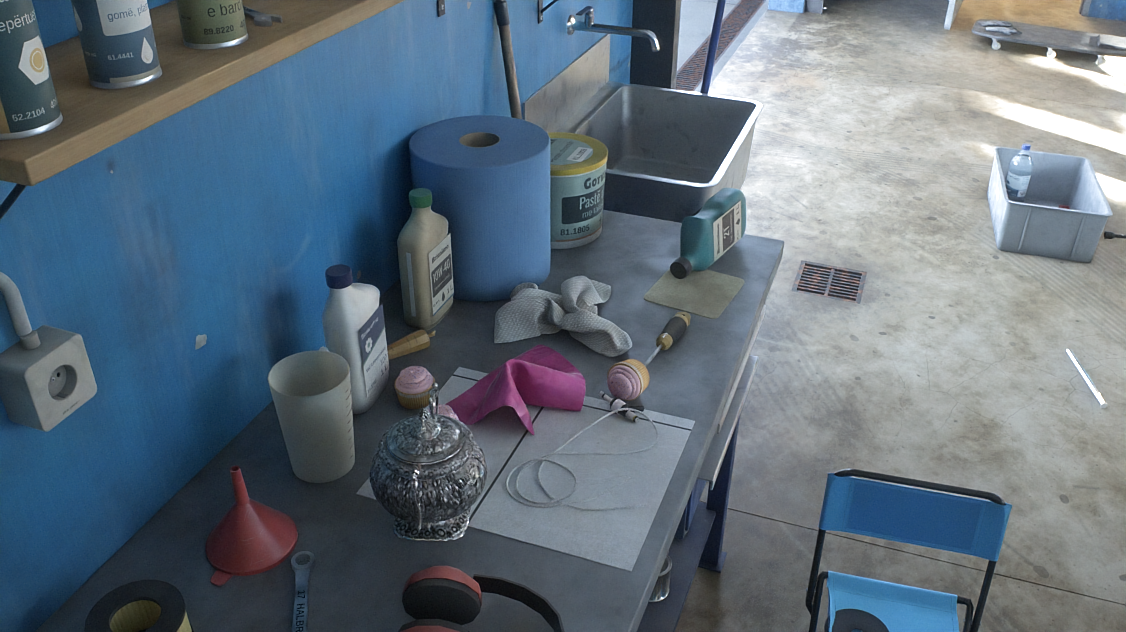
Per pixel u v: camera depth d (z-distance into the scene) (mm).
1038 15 6936
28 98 749
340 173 1551
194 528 1253
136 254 1154
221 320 1335
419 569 1200
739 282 1806
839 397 2977
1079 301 3481
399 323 1680
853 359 3153
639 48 2948
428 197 1569
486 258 1695
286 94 1374
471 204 1640
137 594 1080
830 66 5786
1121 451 2760
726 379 1548
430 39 1746
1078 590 2313
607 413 1450
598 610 1148
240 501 1185
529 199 1676
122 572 1186
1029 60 5982
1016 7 7117
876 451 2759
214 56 937
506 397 1382
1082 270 3679
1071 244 3704
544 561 1214
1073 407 2939
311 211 1494
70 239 1052
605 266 1858
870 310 3413
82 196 1056
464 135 1726
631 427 1441
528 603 1140
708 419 1460
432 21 1739
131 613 1085
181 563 1201
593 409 1477
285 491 1316
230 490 1316
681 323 1639
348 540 1240
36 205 999
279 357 1489
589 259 1881
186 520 1266
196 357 1299
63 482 1109
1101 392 3006
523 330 1640
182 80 876
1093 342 3250
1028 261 3735
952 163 4550
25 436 1043
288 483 1330
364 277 1691
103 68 848
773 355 3169
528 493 1318
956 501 1799
